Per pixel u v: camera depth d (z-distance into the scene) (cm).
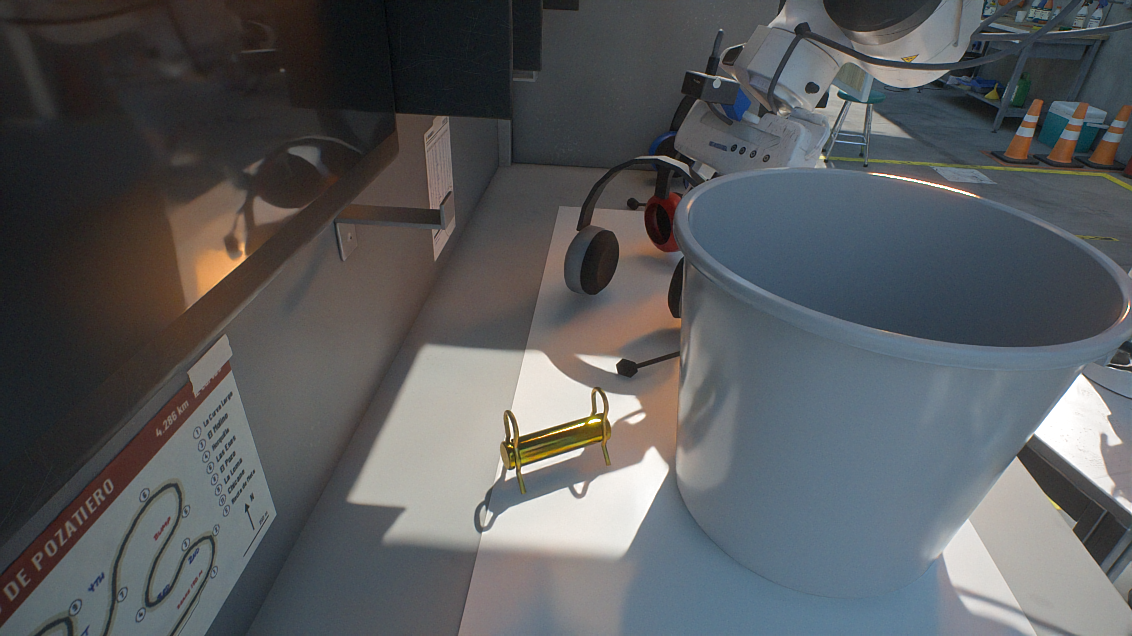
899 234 52.5
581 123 122.5
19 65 14.9
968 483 37.2
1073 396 74.4
